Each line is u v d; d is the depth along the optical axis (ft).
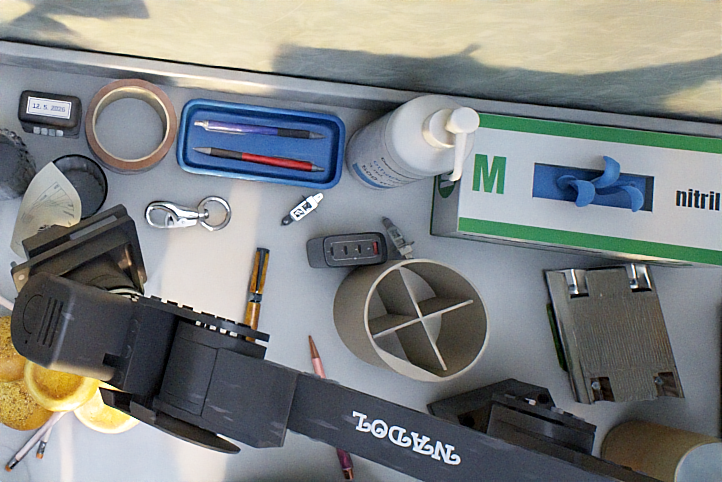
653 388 2.698
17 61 2.871
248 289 2.846
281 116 2.888
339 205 2.881
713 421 2.792
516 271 2.851
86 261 2.043
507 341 2.823
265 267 2.815
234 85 2.805
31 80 2.941
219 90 2.900
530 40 2.199
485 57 2.370
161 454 2.781
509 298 2.840
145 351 1.741
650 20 1.993
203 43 2.554
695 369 2.812
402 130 2.423
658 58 2.237
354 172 2.841
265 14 2.229
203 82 2.818
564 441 2.196
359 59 2.521
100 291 1.728
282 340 2.825
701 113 2.684
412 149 2.411
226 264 2.857
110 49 2.754
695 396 2.801
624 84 2.478
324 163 2.889
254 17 2.263
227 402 1.580
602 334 2.718
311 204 2.833
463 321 2.653
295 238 2.867
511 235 2.651
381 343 2.798
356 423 1.503
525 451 1.375
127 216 2.133
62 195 2.533
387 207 2.879
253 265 2.856
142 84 2.777
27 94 2.685
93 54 2.784
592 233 2.651
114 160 2.745
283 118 2.899
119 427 2.697
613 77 2.425
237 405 1.571
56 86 2.938
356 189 2.887
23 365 2.628
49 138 2.915
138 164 2.743
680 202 2.662
